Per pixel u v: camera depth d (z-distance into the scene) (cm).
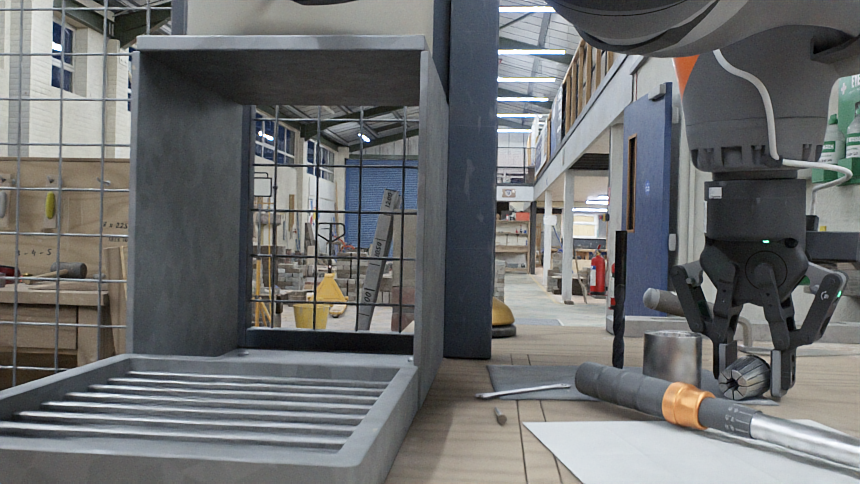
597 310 1106.5
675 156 455.5
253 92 69.4
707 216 59.1
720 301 59.8
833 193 240.2
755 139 54.2
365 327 214.8
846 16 46.6
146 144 55.8
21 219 279.3
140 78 54.6
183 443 41.5
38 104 1018.5
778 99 53.4
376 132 3014.6
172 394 46.6
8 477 30.4
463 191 75.1
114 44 1253.7
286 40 53.3
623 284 61.9
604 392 52.9
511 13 1663.0
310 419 40.7
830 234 61.4
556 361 75.4
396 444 40.5
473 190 75.0
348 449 31.0
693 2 38.4
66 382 44.9
